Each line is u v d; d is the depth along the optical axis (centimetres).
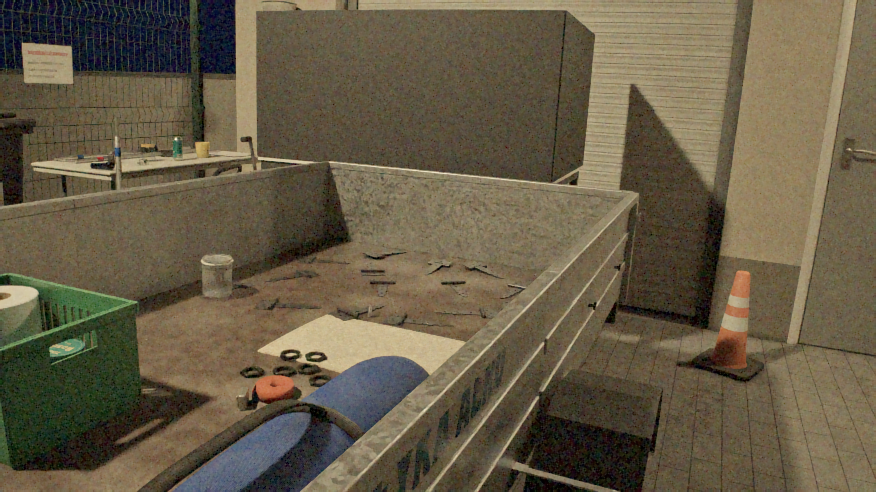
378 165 282.4
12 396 102.6
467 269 245.1
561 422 117.1
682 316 363.2
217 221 219.6
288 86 290.8
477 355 77.2
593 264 164.8
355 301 201.4
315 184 271.5
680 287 360.9
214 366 149.3
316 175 271.3
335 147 288.3
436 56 263.0
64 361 111.5
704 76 334.7
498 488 104.5
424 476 71.5
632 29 344.9
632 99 352.1
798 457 218.2
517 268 250.1
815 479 204.8
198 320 178.1
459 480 84.1
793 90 306.0
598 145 364.4
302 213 265.7
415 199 265.1
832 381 282.9
